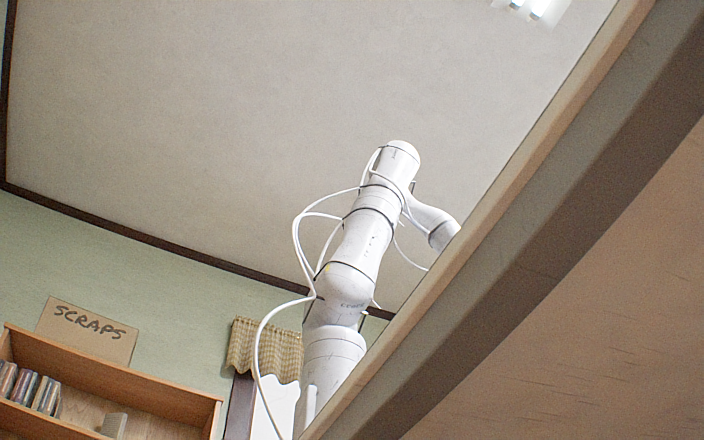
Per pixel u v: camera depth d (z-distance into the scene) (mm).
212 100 2356
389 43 2192
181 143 2498
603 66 318
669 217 396
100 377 1990
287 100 2360
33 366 1983
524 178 373
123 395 2070
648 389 559
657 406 588
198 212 2765
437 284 441
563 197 327
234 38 2173
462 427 597
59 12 2057
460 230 425
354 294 861
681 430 639
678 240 411
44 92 2303
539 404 567
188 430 2184
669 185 376
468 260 419
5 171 2558
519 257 358
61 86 2287
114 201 2723
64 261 2506
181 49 2198
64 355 1906
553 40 2165
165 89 2317
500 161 2556
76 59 2205
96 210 2763
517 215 372
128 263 2685
